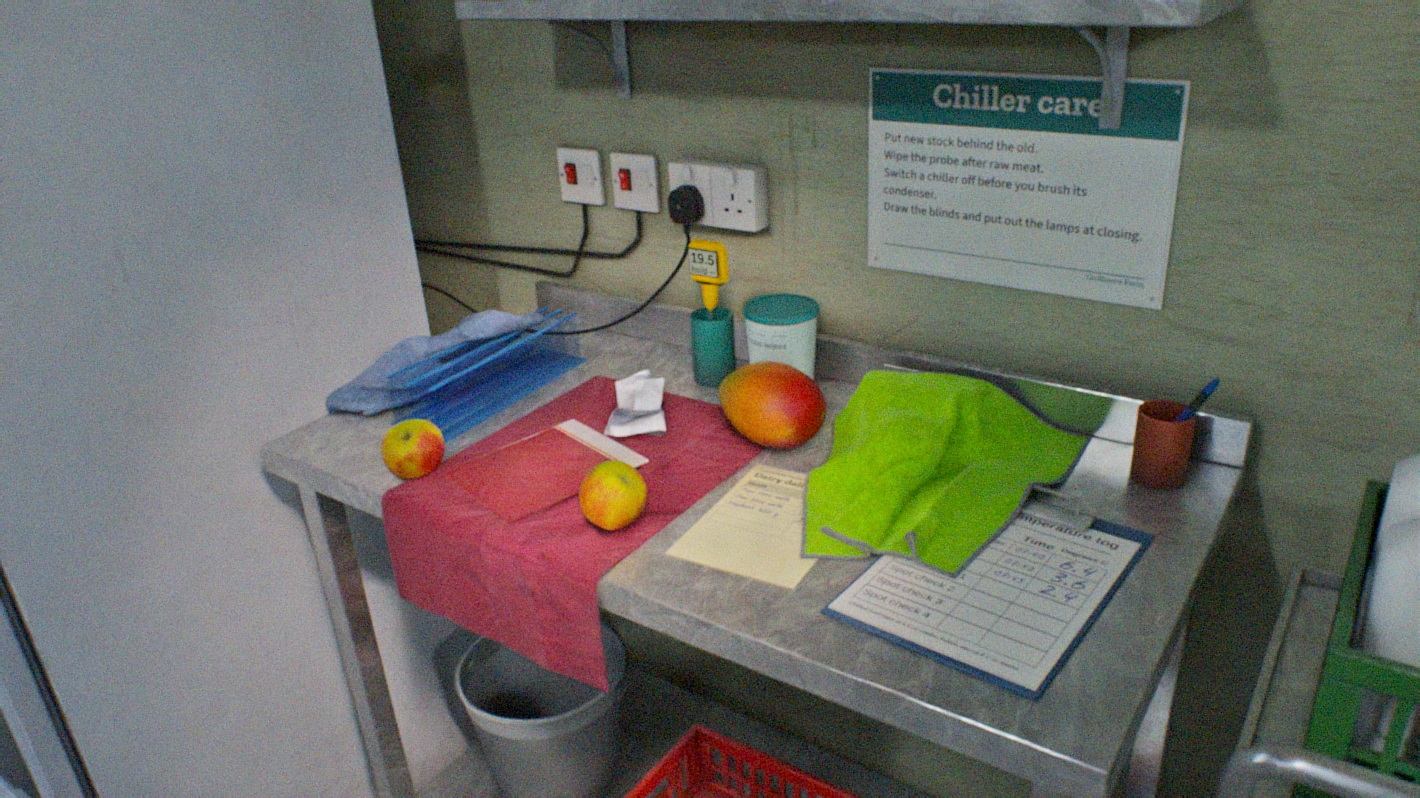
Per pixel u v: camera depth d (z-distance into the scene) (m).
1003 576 1.005
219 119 1.335
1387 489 0.979
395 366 1.484
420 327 1.683
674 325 1.588
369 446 1.348
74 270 1.224
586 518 1.153
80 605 1.309
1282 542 1.219
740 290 1.544
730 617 0.980
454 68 1.711
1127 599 0.969
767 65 1.375
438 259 1.923
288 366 1.494
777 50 1.358
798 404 1.220
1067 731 0.820
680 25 1.429
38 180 1.171
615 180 1.586
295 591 1.582
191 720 1.475
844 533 1.080
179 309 1.342
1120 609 0.956
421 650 1.830
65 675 1.310
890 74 1.278
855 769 1.695
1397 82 0.985
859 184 1.364
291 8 1.385
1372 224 1.043
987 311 1.327
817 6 1.087
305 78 1.424
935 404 1.239
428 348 1.446
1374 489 0.977
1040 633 0.924
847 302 1.444
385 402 1.426
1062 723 0.829
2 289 1.163
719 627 0.971
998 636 0.923
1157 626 0.931
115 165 1.239
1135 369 1.244
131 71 1.231
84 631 1.320
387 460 1.230
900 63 1.268
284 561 1.555
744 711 1.910
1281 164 1.070
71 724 1.330
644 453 1.287
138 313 1.298
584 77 1.561
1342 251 1.068
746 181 1.422
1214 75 1.075
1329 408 1.133
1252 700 0.944
